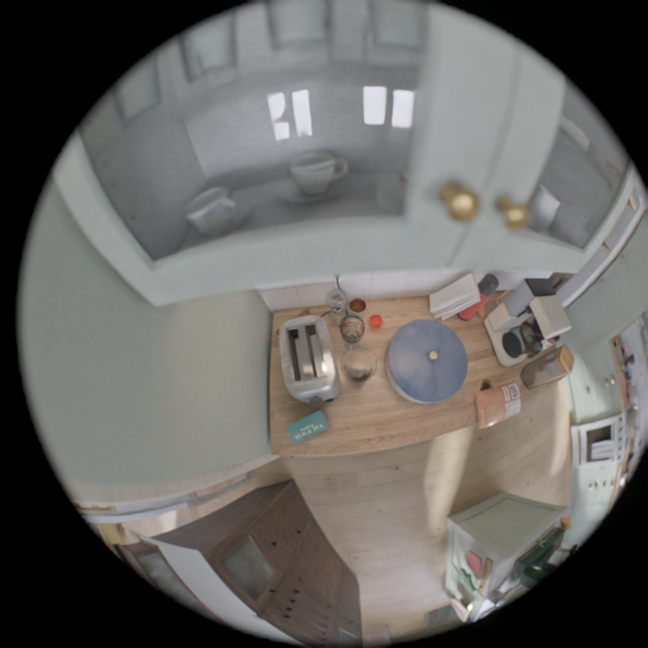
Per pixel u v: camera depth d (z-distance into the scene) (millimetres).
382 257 208
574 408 1048
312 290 765
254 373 625
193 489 221
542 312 443
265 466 1217
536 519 326
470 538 541
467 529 641
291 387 512
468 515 809
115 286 148
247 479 475
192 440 264
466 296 663
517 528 371
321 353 558
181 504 759
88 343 96
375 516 1001
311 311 851
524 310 535
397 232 178
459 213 123
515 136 72
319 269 215
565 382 1282
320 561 565
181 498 807
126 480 82
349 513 1025
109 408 110
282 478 1174
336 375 542
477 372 684
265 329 785
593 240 144
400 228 173
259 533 451
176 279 187
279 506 741
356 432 609
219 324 451
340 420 632
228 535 320
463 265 226
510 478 973
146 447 151
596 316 843
